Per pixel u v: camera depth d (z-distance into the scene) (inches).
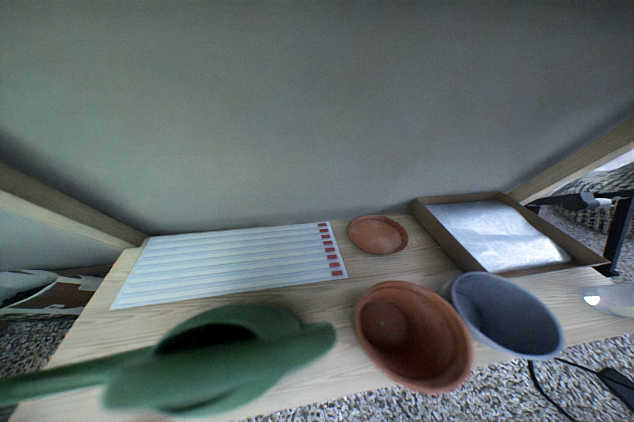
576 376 18.73
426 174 15.92
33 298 13.83
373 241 16.89
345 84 8.65
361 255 15.90
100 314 12.02
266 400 9.34
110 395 3.89
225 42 6.80
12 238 15.74
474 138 12.92
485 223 18.56
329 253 15.89
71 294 15.66
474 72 8.98
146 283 13.54
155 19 6.08
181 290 13.23
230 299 12.92
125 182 12.03
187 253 15.52
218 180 13.05
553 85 10.18
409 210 21.90
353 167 13.83
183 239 16.52
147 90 7.77
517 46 8.25
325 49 7.39
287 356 4.74
